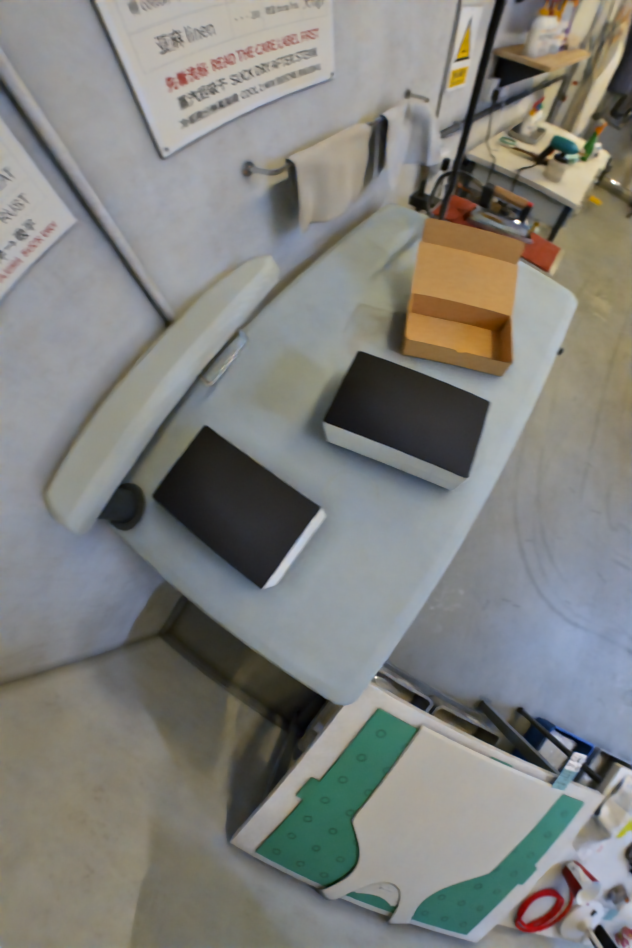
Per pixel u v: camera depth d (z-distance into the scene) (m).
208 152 0.337
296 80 0.320
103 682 0.810
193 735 0.878
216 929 0.328
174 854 0.444
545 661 1.366
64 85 0.147
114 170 0.257
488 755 0.592
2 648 0.488
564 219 0.998
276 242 0.621
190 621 1.408
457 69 0.534
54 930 0.197
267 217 0.544
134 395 0.460
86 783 0.470
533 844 0.526
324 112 0.419
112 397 0.460
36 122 0.148
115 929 0.245
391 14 0.302
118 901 0.289
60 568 0.593
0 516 0.396
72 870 0.290
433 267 0.601
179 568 0.577
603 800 0.594
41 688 0.603
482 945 0.464
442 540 0.588
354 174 0.541
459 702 1.225
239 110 0.307
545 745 1.189
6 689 0.511
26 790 0.357
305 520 0.503
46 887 0.241
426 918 0.482
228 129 0.327
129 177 0.279
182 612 1.415
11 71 0.105
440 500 0.602
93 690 0.748
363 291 0.698
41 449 0.425
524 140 1.003
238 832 0.549
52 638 0.650
